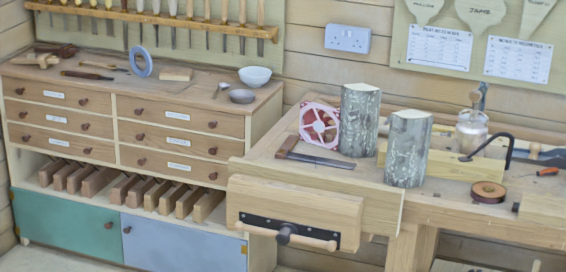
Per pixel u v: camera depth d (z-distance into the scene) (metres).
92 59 3.224
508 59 2.692
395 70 2.880
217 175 2.982
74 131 3.128
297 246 3.387
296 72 3.022
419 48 2.788
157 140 3.006
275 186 2.367
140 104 2.958
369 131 2.497
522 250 3.026
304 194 2.333
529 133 2.744
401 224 2.401
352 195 2.329
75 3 3.170
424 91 2.878
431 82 2.853
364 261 3.304
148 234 3.213
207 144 2.935
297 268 3.440
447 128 2.795
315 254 3.373
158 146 3.017
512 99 2.774
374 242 3.250
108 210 3.235
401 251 2.481
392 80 2.902
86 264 3.434
